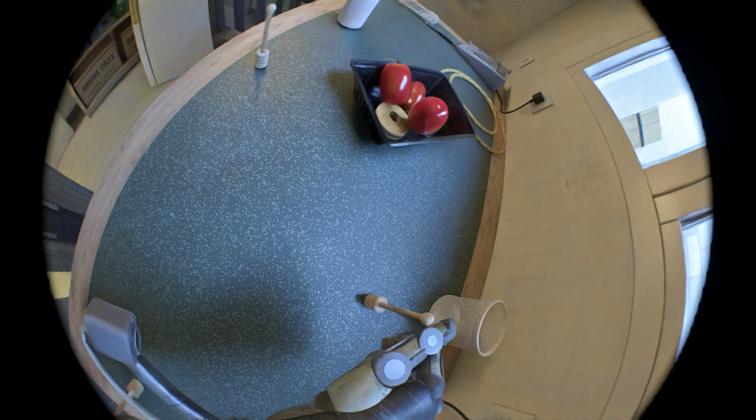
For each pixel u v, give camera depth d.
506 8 0.720
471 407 0.224
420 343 0.111
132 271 0.118
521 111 0.560
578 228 0.260
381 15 0.414
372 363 0.099
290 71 0.264
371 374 0.091
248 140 0.223
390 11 0.443
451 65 0.505
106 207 0.102
